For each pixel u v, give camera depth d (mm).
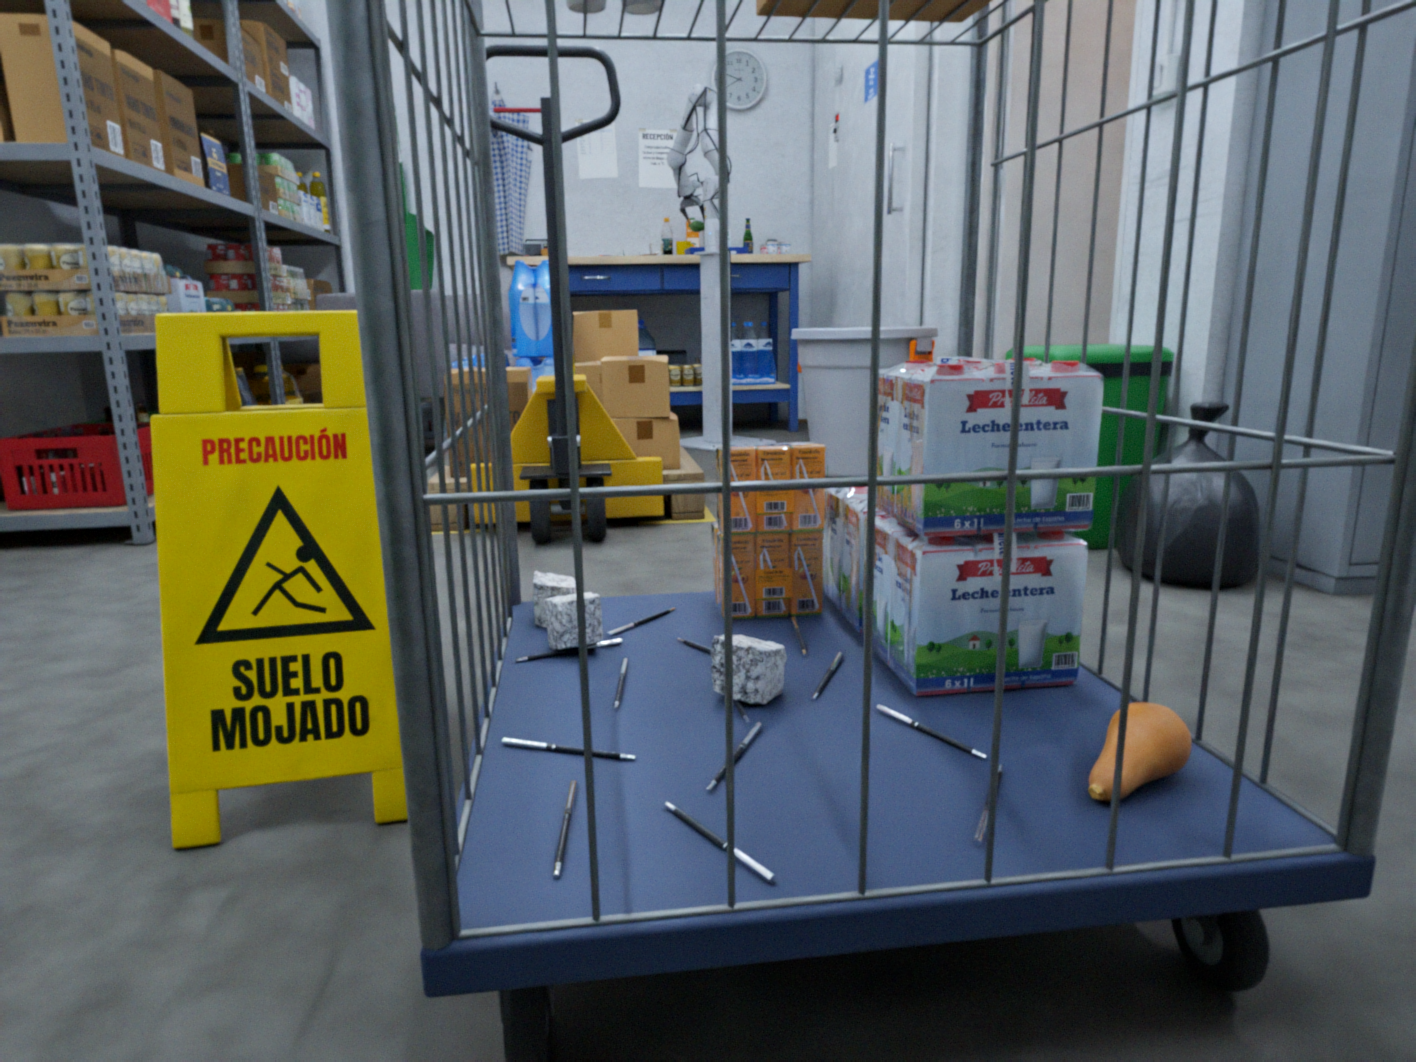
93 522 2503
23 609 1963
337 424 1096
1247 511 1892
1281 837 724
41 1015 791
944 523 961
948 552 970
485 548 1013
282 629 1070
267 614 1068
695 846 728
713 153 4116
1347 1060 717
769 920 642
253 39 3682
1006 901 664
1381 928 869
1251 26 1994
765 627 1244
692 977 821
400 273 525
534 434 2527
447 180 845
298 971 839
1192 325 2194
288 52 4638
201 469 1063
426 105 750
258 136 4503
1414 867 963
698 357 5248
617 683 1061
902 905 654
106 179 2801
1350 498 1831
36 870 1005
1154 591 940
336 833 1068
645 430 2700
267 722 1061
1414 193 1704
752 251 5034
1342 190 689
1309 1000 780
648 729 939
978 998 789
